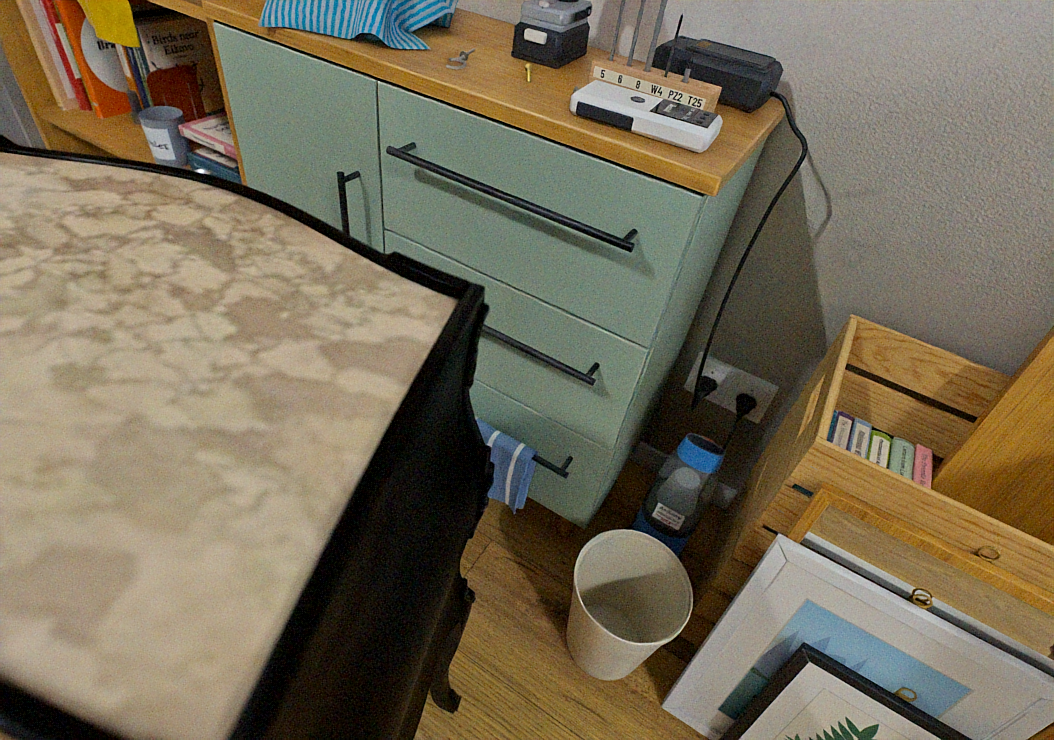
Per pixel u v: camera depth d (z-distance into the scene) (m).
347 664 0.272
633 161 0.594
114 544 0.217
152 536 0.221
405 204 0.801
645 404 0.947
